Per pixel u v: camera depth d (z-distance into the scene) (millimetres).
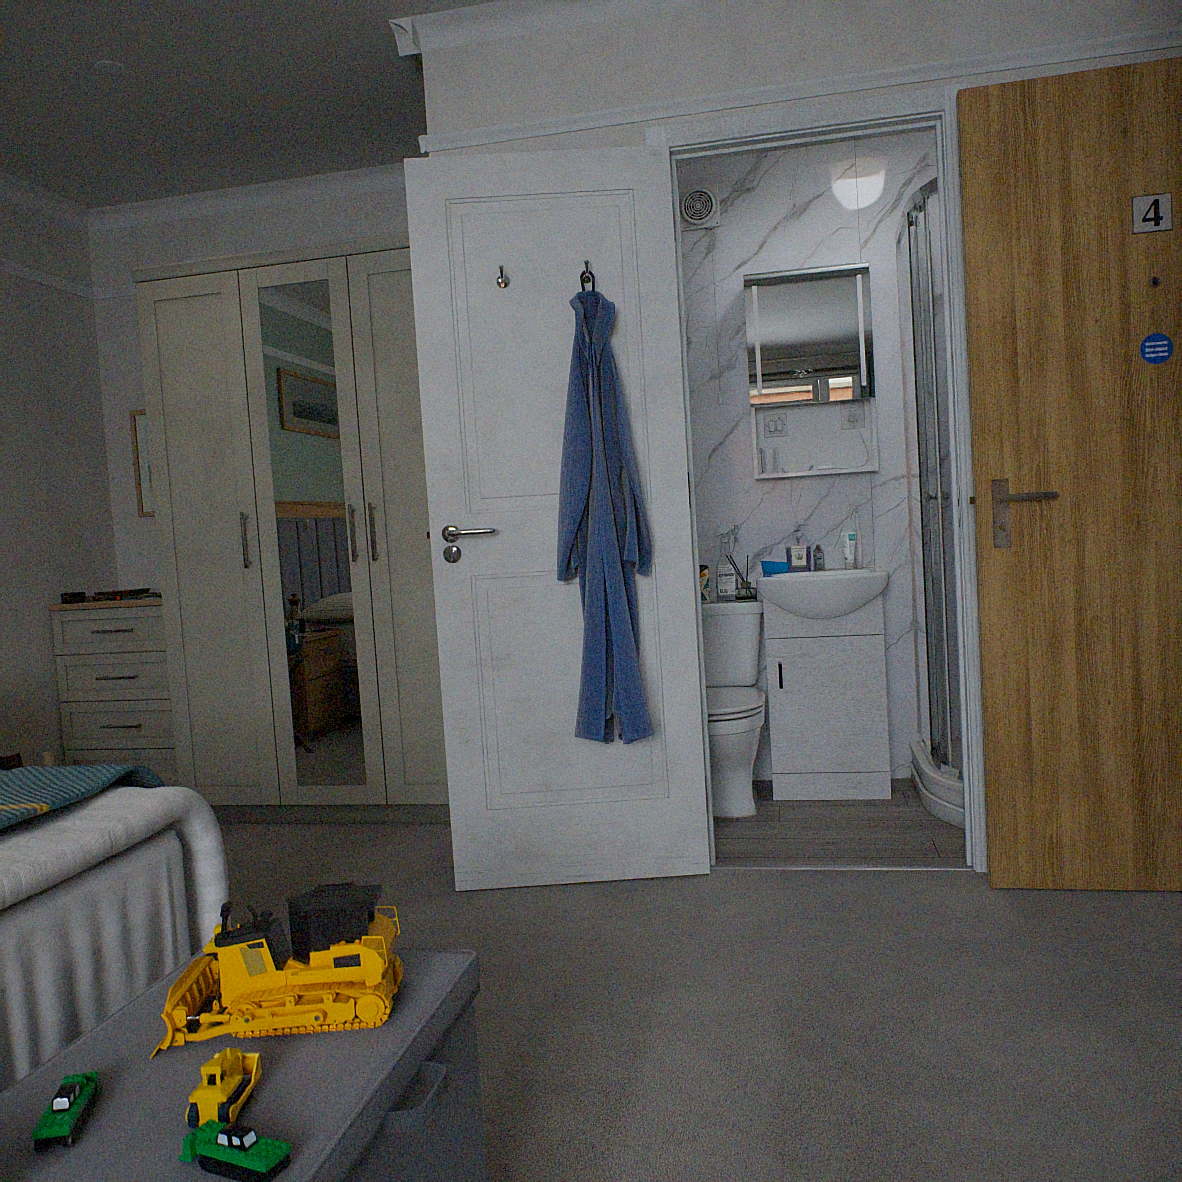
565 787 2856
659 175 2763
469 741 2840
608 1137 1659
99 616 3937
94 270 4343
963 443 2703
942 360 3683
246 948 1143
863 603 3456
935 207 3650
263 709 3647
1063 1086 1719
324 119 3518
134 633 3920
